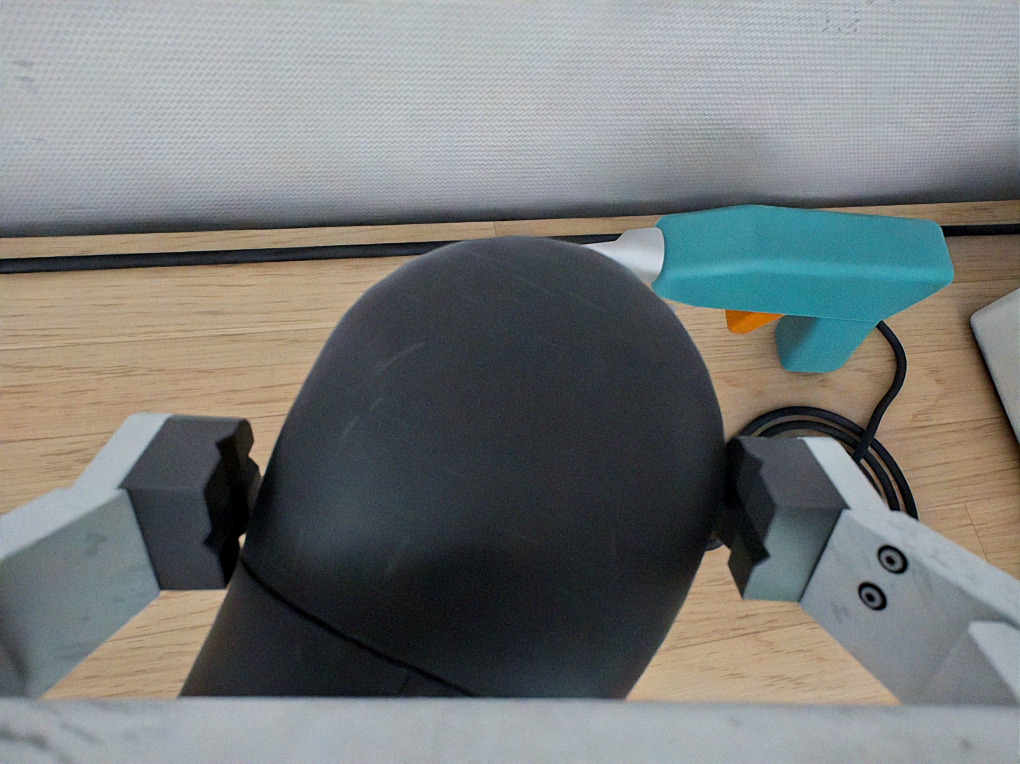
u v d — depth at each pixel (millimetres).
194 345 296
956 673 66
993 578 71
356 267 324
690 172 362
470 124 299
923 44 300
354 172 317
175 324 298
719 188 382
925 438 348
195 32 234
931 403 356
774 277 246
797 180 388
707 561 302
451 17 245
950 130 367
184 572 83
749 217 246
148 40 234
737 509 94
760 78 302
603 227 360
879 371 358
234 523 87
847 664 296
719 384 337
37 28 223
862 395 350
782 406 339
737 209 248
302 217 343
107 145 276
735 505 95
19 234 320
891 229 256
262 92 263
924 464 342
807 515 81
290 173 310
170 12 225
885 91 326
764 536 84
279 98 267
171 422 86
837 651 298
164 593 258
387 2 235
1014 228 407
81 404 278
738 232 245
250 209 330
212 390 290
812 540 84
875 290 258
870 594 79
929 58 309
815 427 333
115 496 73
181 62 244
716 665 286
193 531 79
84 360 285
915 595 75
